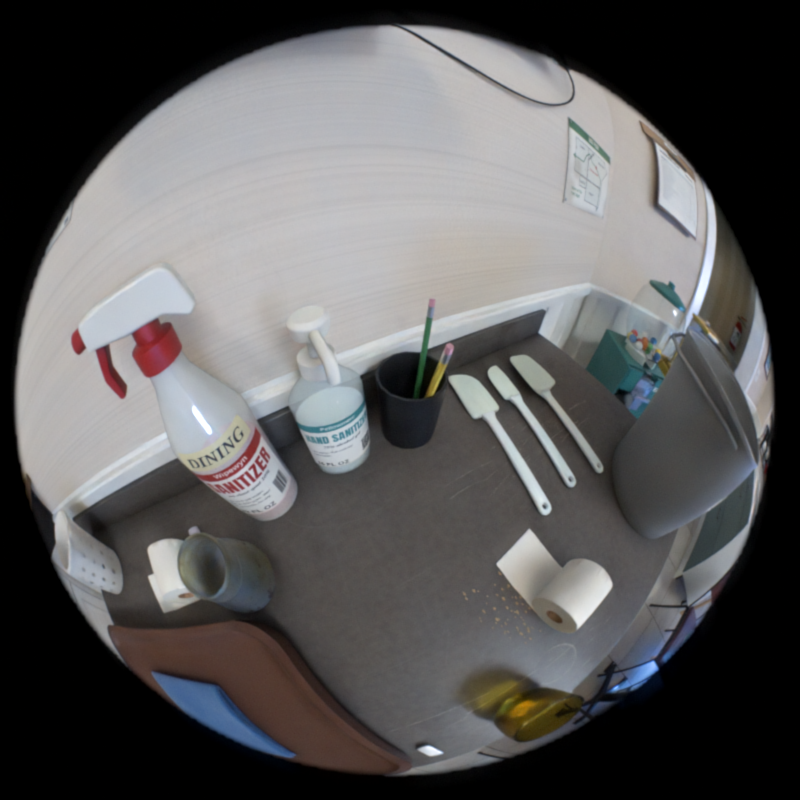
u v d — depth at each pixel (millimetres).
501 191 252
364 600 214
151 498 241
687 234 246
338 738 61
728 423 77
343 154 152
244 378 261
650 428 221
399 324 336
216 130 73
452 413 379
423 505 289
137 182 59
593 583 152
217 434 160
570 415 375
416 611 206
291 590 215
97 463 167
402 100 119
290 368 290
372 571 237
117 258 94
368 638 184
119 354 145
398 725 95
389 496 297
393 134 151
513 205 278
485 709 102
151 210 92
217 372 235
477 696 121
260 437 210
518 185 253
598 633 141
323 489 300
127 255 101
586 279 558
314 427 235
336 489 301
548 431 355
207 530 247
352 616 201
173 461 245
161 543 170
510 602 204
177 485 262
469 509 284
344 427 249
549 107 132
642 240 392
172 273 96
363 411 265
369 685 141
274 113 89
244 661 126
